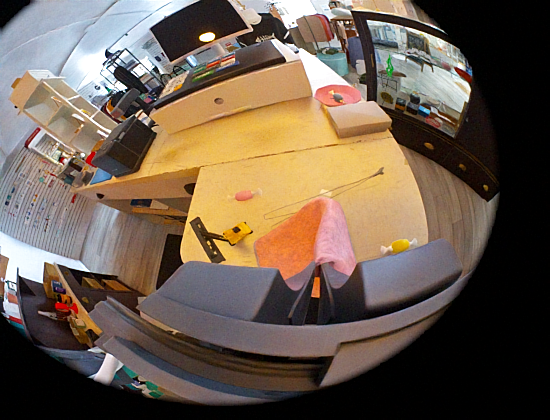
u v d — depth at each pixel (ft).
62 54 2.542
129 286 4.627
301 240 0.556
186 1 4.235
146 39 9.408
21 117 3.278
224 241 0.727
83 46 3.244
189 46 1.235
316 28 5.267
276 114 1.077
